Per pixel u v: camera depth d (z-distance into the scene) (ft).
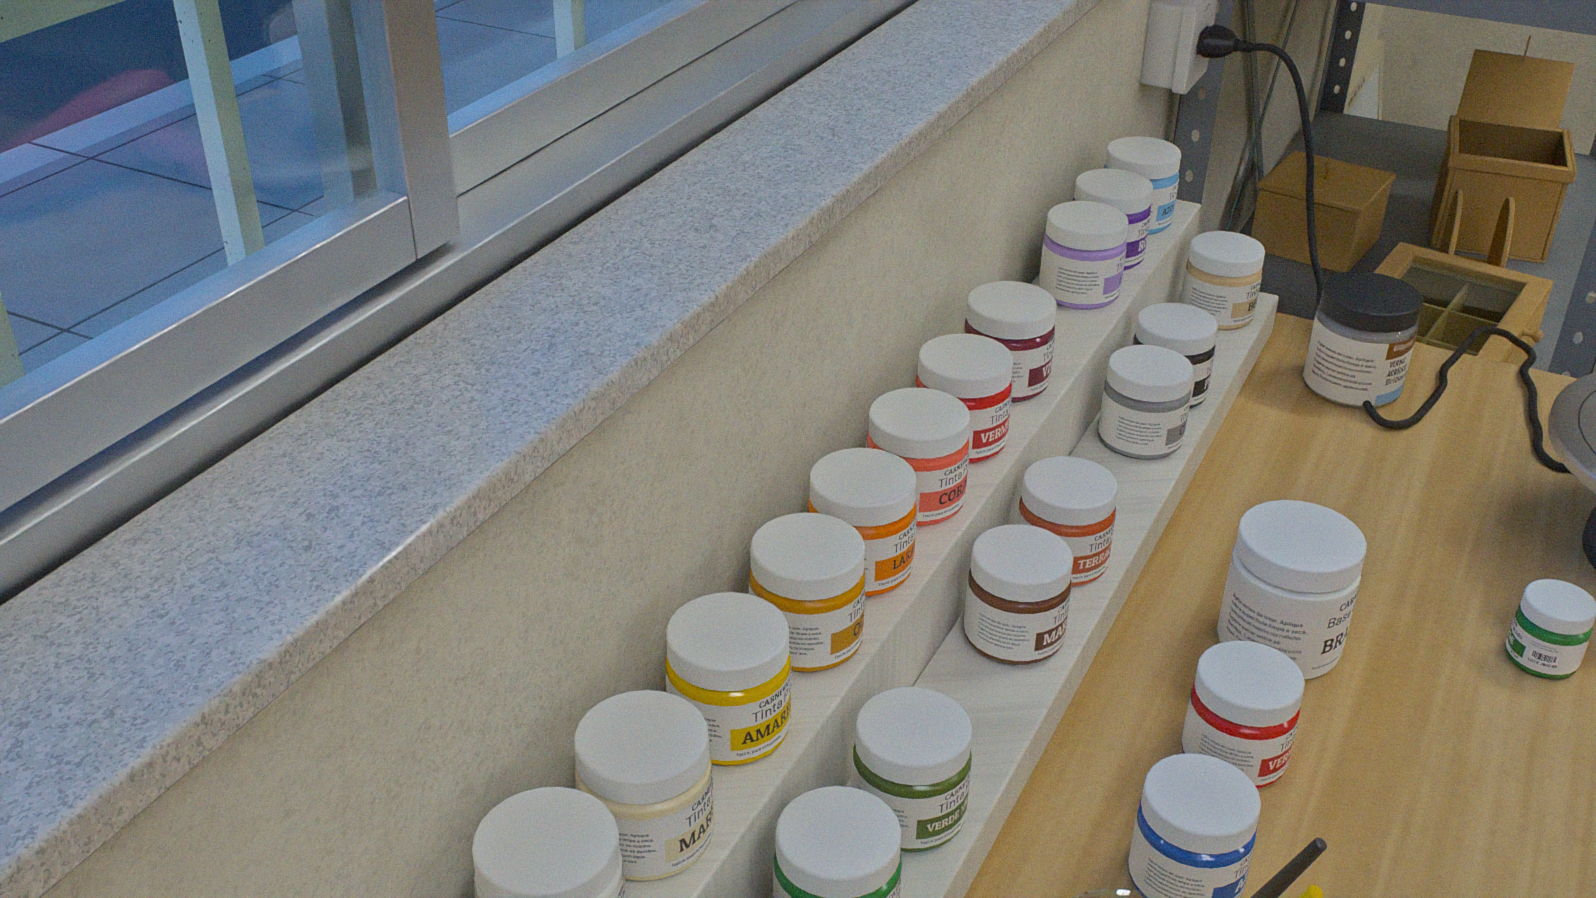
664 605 2.506
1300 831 2.718
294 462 1.830
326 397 1.954
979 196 3.394
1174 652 3.117
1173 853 2.485
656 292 2.203
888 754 2.425
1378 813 2.756
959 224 3.322
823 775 2.531
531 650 2.162
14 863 1.317
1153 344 3.598
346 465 1.825
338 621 1.624
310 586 1.633
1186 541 3.433
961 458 2.859
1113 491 3.040
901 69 2.996
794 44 2.942
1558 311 5.751
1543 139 6.236
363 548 1.690
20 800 1.374
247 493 1.775
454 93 12.791
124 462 1.725
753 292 2.313
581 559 2.223
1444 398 3.961
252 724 1.670
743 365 2.540
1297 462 3.705
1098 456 3.506
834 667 2.570
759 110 2.805
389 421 1.908
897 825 2.301
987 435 3.052
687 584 2.563
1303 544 2.967
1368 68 8.514
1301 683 2.743
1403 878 2.631
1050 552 2.870
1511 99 6.470
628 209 2.439
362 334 2.023
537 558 2.113
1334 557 2.934
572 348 2.065
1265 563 2.937
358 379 1.992
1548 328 5.638
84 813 1.372
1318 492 3.599
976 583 2.873
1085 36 3.803
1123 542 3.233
